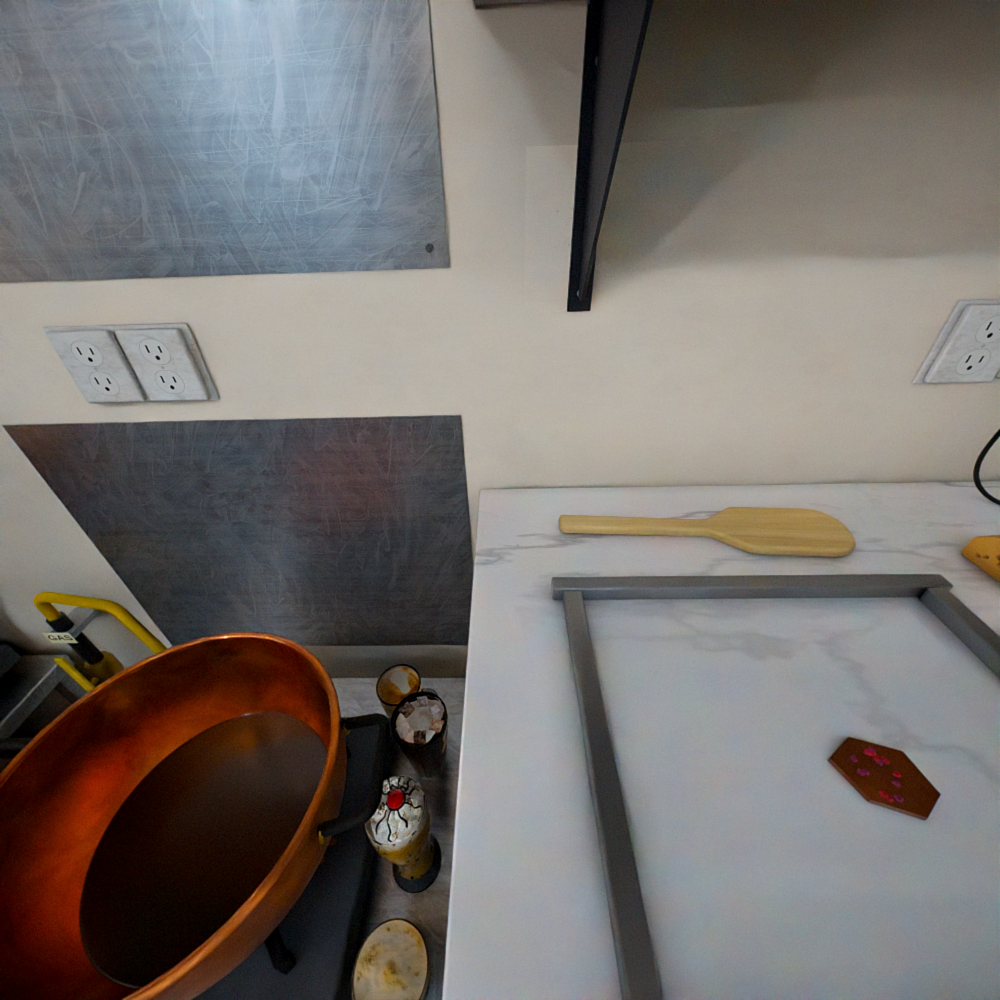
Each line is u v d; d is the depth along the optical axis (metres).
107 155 0.429
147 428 0.609
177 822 0.556
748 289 0.492
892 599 0.458
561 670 0.403
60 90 0.402
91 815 0.547
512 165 0.430
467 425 0.600
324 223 0.460
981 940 0.252
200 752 0.626
